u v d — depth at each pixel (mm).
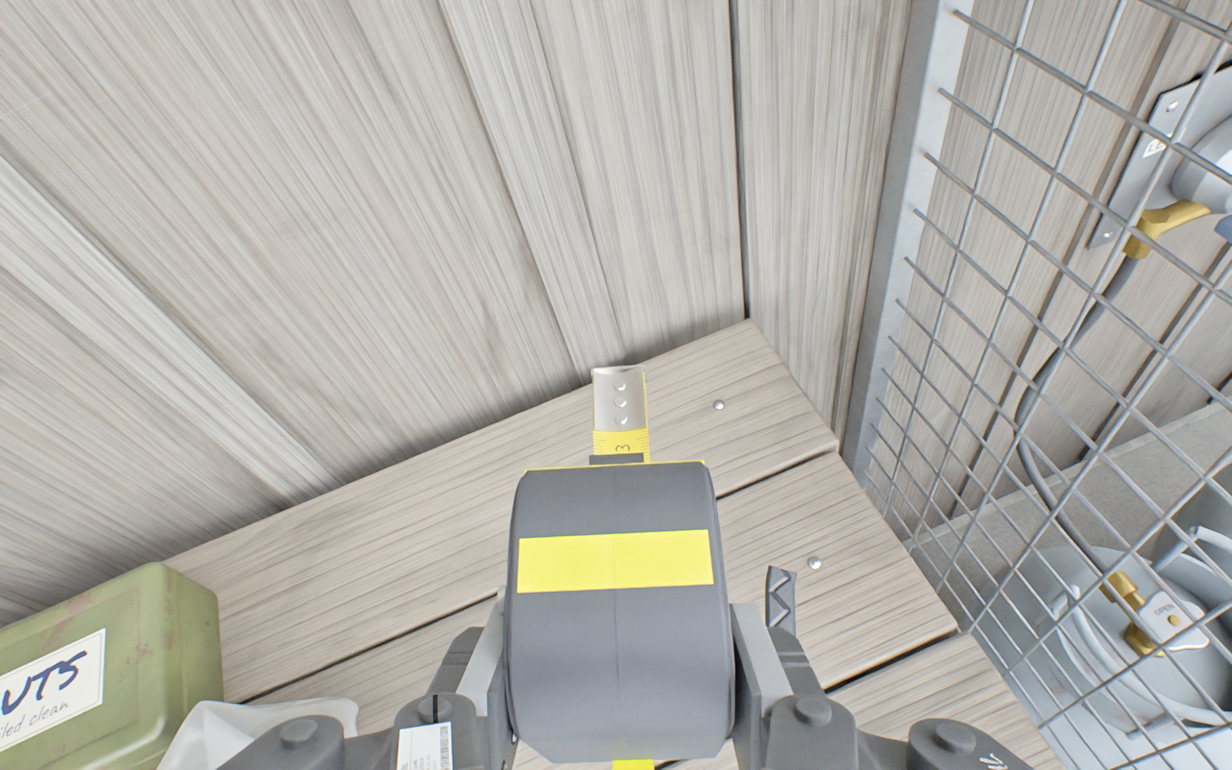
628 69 403
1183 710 639
